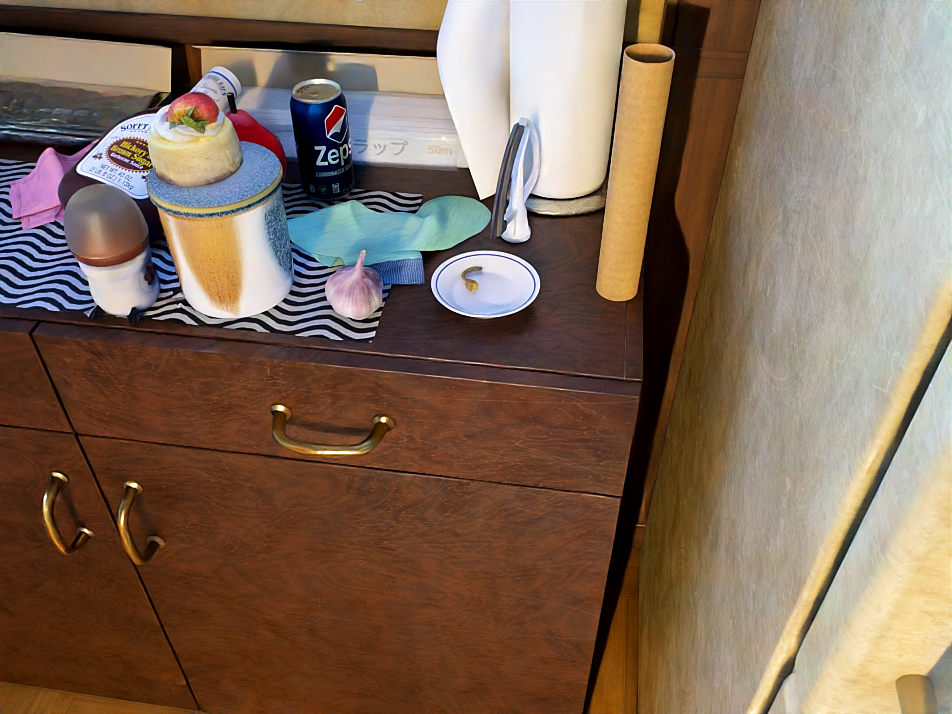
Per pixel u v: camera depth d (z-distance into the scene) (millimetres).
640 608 1473
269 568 1033
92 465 946
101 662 1271
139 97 1060
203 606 1117
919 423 398
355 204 960
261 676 1225
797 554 573
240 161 785
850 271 521
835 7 615
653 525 1406
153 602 1129
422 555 968
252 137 922
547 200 972
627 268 827
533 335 816
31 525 1047
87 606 1163
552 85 884
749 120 909
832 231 567
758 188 825
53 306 844
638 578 1599
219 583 1073
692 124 1070
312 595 1059
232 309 819
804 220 642
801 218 651
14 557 1104
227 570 1050
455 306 823
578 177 955
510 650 1077
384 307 846
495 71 946
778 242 719
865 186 509
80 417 893
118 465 939
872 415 460
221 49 1048
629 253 815
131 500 947
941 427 374
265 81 1058
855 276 511
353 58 1041
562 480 848
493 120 951
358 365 788
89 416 890
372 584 1023
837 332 535
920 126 433
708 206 1143
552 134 920
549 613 1009
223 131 760
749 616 688
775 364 687
